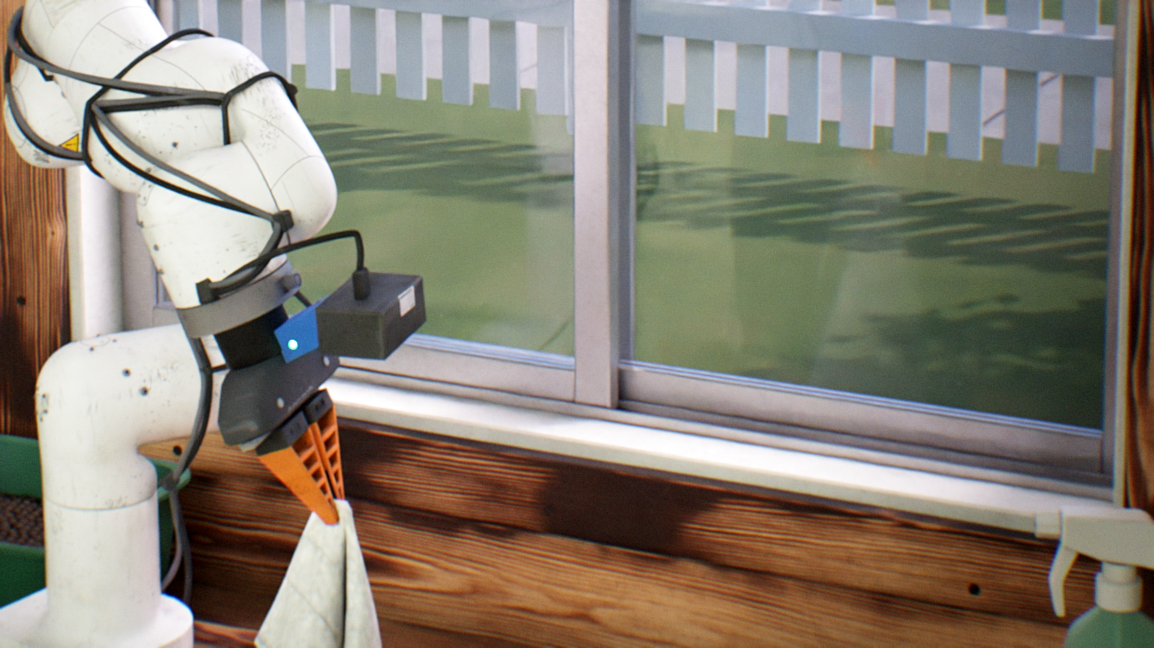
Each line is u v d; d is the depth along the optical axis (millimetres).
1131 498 2187
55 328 2608
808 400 2401
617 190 2437
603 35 2400
